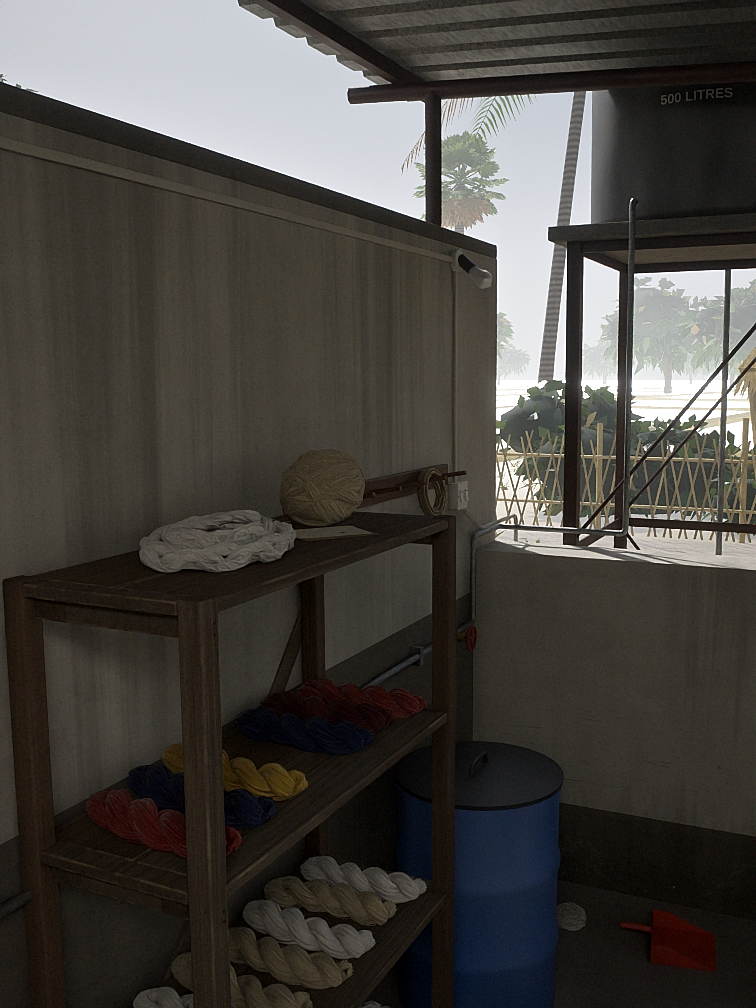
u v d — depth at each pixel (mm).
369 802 2948
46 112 1672
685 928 3272
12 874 1692
